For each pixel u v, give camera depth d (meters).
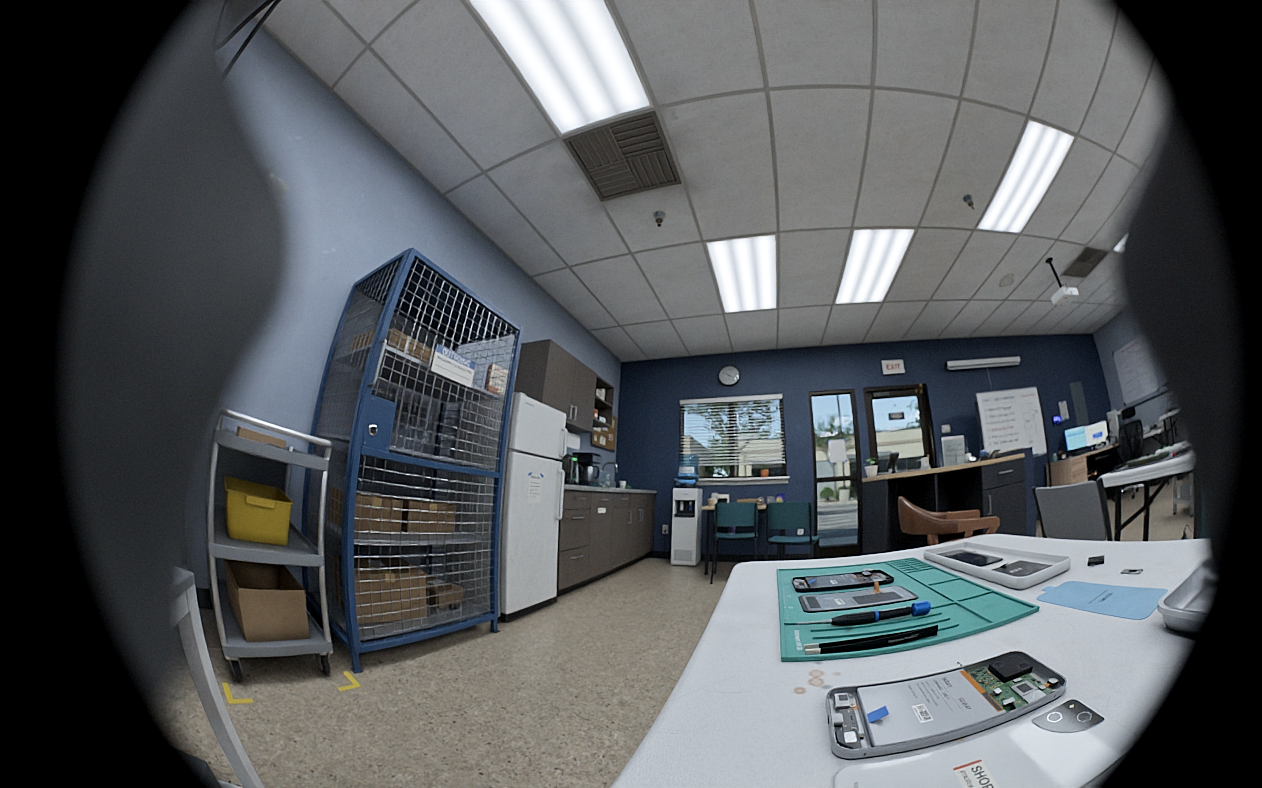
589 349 4.236
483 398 1.853
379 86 1.036
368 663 0.752
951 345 3.643
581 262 2.905
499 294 2.688
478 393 1.752
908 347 3.874
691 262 2.870
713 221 2.369
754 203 2.152
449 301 1.650
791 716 0.129
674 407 4.711
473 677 0.948
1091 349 2.482
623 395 5.011
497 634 1.428
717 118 1.532
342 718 0.391
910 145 1.388
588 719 0.817
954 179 1.491
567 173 1.951
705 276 3.058
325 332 1.257
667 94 1.403
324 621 0.622
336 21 0.508
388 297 1.130
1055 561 0.177
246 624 0.350
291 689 0.356
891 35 0.783
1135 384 1.472
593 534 2.746
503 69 1.178
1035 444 2.456
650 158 1.853
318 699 0.402
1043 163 0.955
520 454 1.968
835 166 1.717
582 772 0.530
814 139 1.560
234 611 0.375
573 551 2.417
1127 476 0.345
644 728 0.786
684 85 1.343
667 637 1.644
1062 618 0.088
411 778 0.308
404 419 1.763
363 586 0.951
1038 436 2.459
